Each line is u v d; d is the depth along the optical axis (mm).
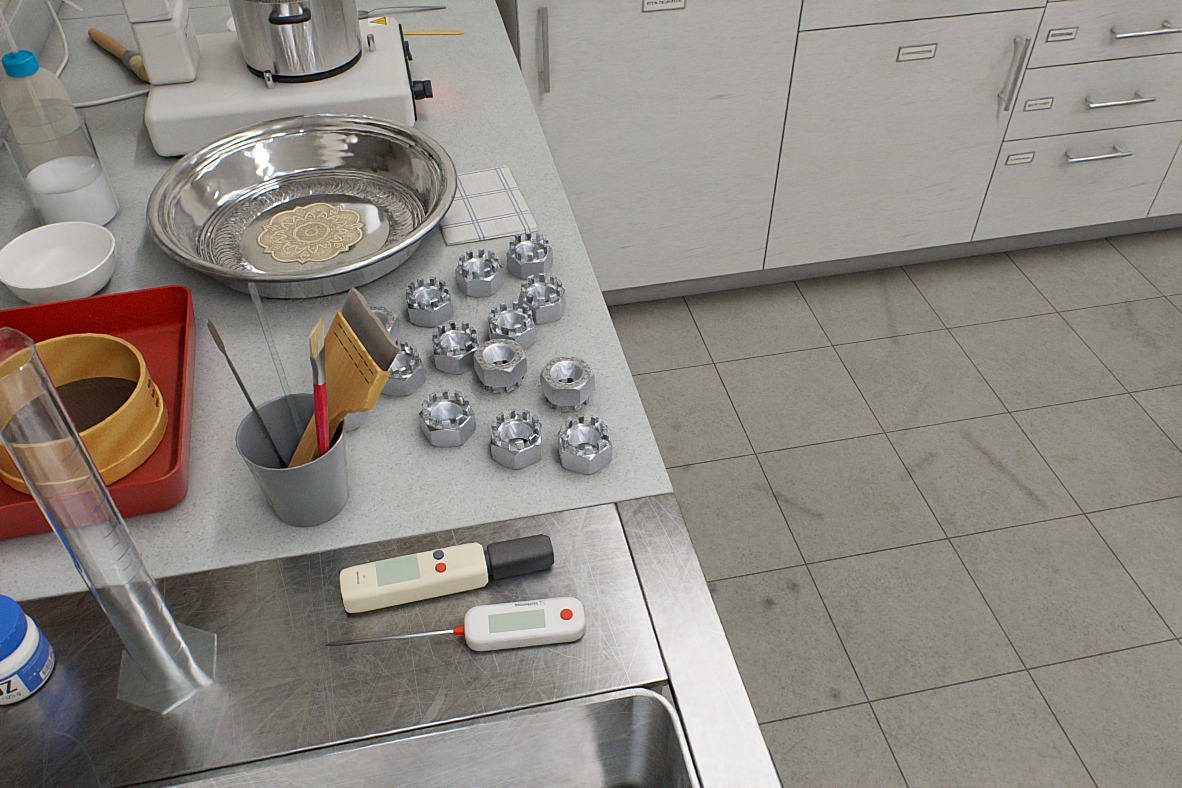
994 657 1783
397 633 785
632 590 813
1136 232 2728
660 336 2430
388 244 1163
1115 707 1711
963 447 2155
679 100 2086
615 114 2078
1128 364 2345
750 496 2059
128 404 877
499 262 1141
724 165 2221
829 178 2306
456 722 734
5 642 710
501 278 1102
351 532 859
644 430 945
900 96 2193
